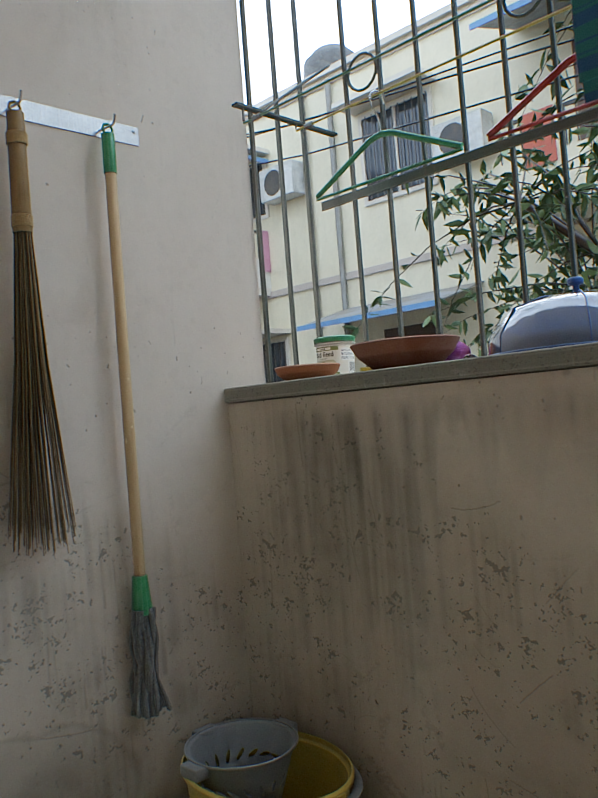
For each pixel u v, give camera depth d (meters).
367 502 1.418
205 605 1.611
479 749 1.265
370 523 1.415
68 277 1.438
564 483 1.141
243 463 1.666
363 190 1.859
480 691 1.259
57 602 1.375
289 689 1.590
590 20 1.115
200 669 1.590
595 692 1.119
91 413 1.452
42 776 1.331
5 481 1.323
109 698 1.435
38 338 1.328
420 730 1.351
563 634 1.151
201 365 1.650
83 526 1.423
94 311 1.472
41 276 1.399
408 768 1.374
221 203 1.723
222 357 1.693
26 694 1.321
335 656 1.492
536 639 1.184
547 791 1.179
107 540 1.457
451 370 1.258
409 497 1.348
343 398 1.450
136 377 1.530
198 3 1.716
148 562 1.519
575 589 1.135
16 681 1.311
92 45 1.510
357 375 1.403
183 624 1.568
